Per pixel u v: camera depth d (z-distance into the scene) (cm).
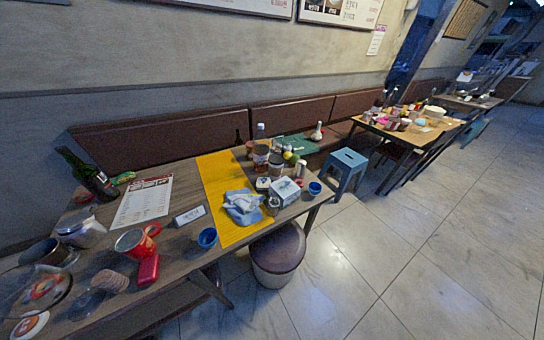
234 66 119.0
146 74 96.3
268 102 146.4
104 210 68.3
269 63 131.4
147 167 123.6
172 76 103.3
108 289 43.3
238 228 64.0
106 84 90.1
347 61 174.9
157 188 79.0
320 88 177.0
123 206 69.9
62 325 41.1
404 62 549.1
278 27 119.1
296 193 71.6
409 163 149.7
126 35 83.5
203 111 121.0
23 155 89.1
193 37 97.6
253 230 63.6
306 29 130.9
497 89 497.0
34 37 70.3
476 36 312.8
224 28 102.9
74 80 83.2
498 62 413.9
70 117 90.1
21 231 109.5
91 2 72.6
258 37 116.1
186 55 100.9
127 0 77.3
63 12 70.5
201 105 122.6
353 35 158.9
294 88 158.7
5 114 78.0
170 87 105.9
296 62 143.6
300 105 164.5
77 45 77.4
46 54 74.4
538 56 485.9
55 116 86.9
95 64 83.8
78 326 41.0
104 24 77.9
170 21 88.8
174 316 62.5
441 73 329.3
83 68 82.5
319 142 176.6
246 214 68.7
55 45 74.2
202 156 102.2
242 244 59.6
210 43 103.6
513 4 472.4
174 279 49.9
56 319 41.9
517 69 459.9
